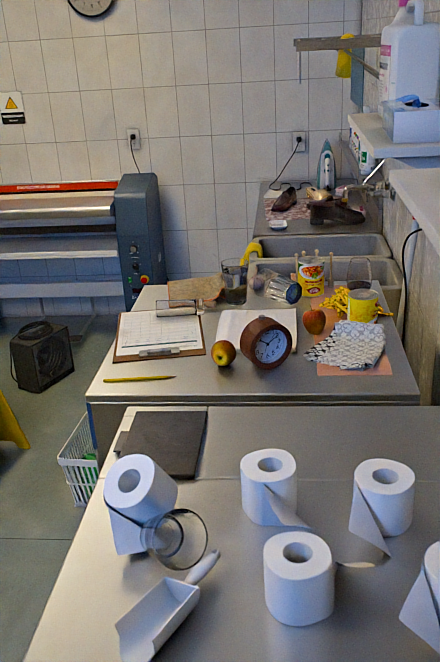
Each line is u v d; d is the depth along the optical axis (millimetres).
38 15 3924
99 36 3943
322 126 4043
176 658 839
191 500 1122
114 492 1021
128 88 4051
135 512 1011
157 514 1033
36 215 3841
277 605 872
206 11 3836
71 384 3776
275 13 3808
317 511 1079
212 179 4235
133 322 1828
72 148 4232
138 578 967
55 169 4298
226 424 1334
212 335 1730
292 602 856
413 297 2328
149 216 3924
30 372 3650
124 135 4169
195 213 4338
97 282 4442
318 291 1931
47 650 861
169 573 973
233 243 4399
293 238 3060
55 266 4580
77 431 2869
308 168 4155
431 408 1346
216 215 4332
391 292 2407
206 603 918
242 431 1307
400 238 2580
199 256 4458
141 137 4165
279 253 3095
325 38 2711
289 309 1831
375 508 999
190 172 4229
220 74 3970
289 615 867
